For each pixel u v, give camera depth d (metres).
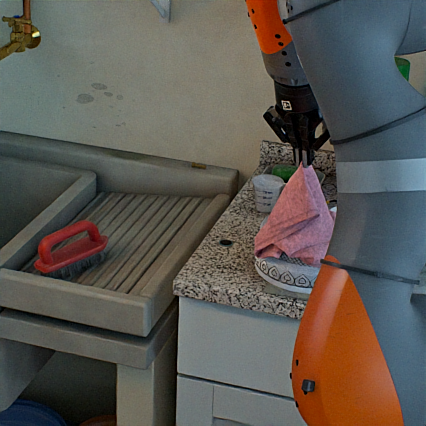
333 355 1.117
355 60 1.109
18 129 2.463
